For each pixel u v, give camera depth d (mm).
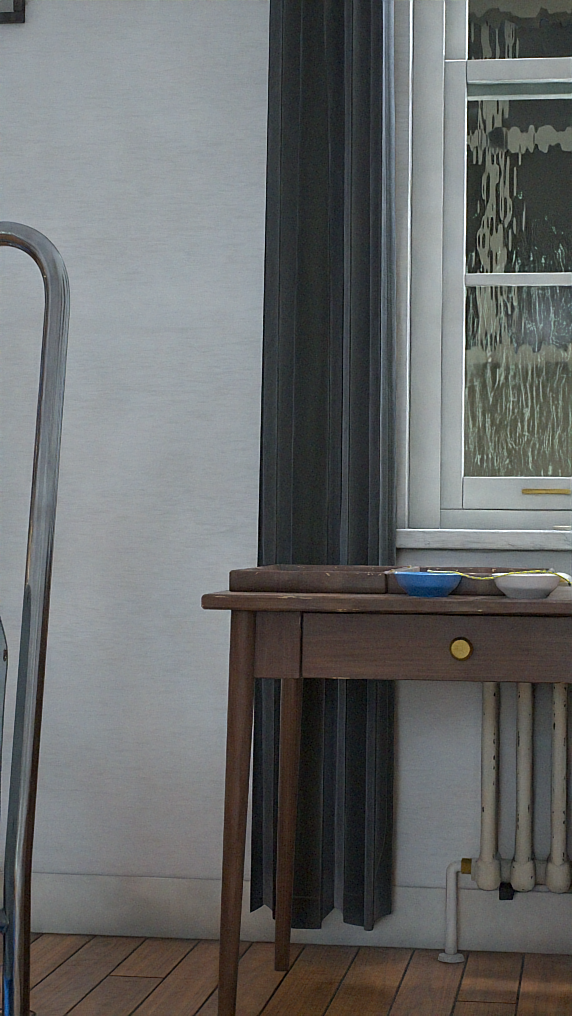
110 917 3735
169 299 3738
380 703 3543
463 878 3645
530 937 3620
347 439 3548
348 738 3537
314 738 3568
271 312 3587
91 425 3757
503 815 3635
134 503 3743
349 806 3540
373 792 3540
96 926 3739
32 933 3751
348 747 3537
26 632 1601
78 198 3766
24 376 3777
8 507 3779
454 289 3740
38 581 1611
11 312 3782
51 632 3764
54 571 3765
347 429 3549
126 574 3744
